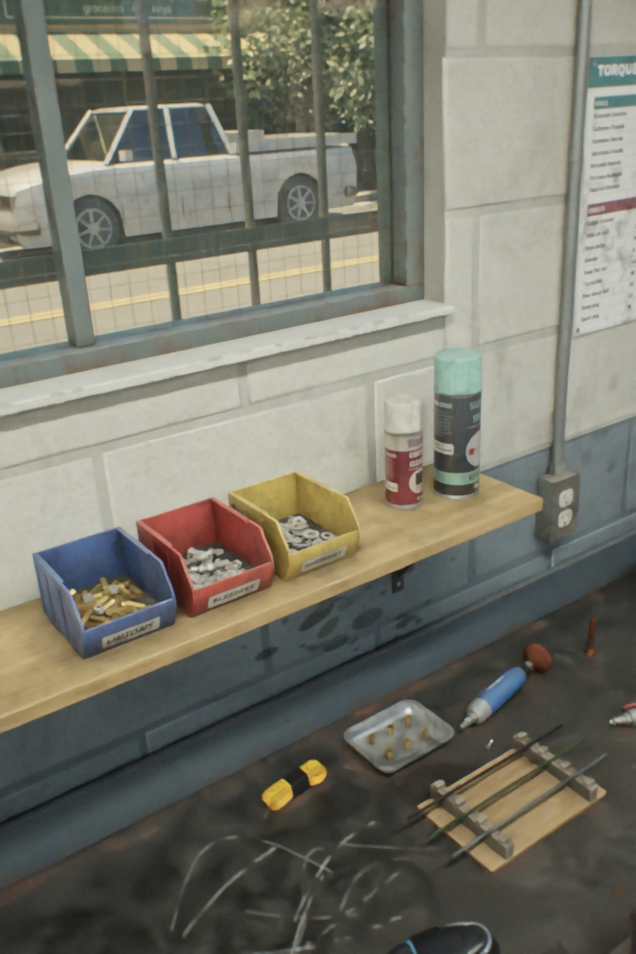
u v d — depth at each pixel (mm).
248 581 994
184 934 1034
